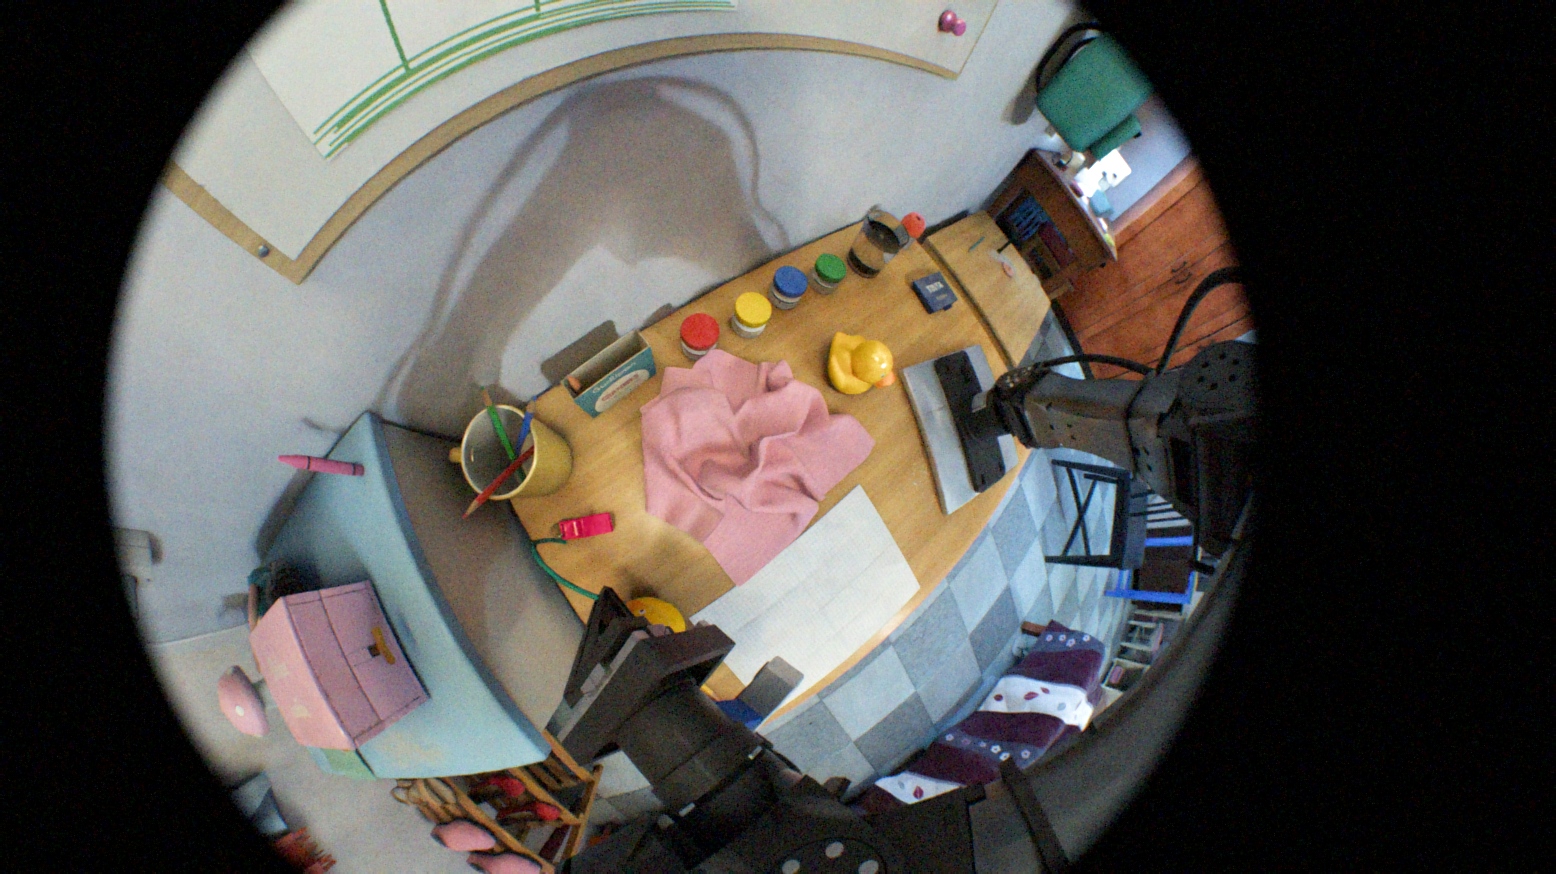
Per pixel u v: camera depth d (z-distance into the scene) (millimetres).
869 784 666
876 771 682
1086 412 113
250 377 74
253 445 95
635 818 659
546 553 320
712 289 388
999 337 556
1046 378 179
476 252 156
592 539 323
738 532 320
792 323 368
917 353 363
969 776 369
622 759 730
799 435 340
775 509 304
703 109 145
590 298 271
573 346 322
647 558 320
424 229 118
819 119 185
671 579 316
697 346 319
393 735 122
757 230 315
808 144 213
